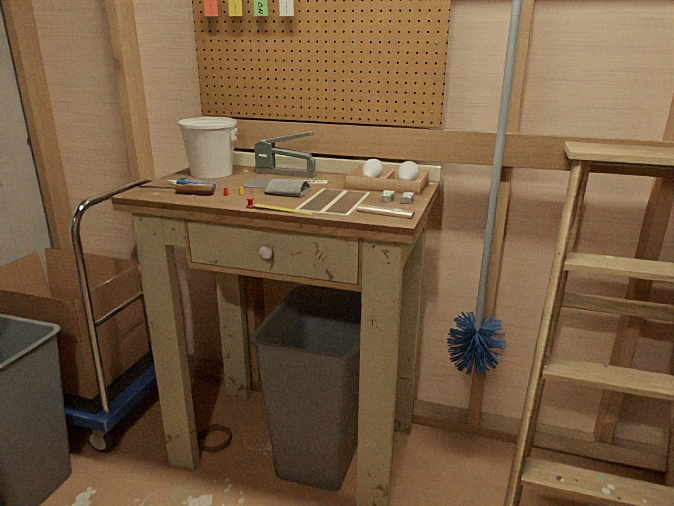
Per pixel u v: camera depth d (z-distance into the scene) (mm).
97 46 1780
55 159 1966
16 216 1897
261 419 1863
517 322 1694
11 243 1890
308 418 1464
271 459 1685
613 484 1269
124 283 1771
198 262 1339
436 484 1595
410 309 1622
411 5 1351
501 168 1354
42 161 1916
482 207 1594
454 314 1749
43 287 1959
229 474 1625
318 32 1444
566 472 1303
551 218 1546
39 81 1859
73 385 1693
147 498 1538
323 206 1233
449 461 1684
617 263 1253
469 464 1672
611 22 1330
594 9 1331
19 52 1777
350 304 1689
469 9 1413
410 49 1390
